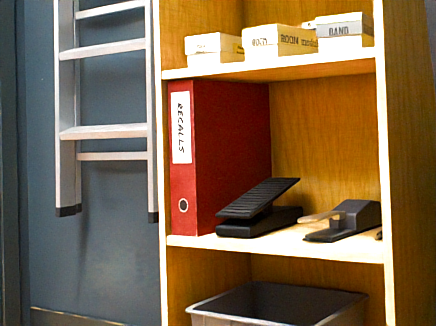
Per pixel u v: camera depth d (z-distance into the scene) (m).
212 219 1.322
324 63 1.123
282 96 1.518
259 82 1.528
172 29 1.355
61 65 1.855
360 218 1.248
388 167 1.037
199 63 1.291
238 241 1.212
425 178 1.186
